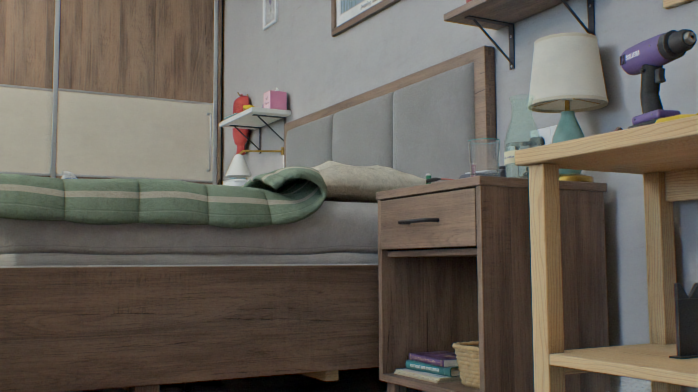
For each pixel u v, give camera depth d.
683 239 1.805
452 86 2.494
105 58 4.330
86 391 2.405
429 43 2.752
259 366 1.997
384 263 2.141
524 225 1.822
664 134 1.328
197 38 4.595
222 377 1.948
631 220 1.939
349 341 2.127
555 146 1.557
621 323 1.955
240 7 4.449
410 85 2.737
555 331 1.597
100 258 1.869
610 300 1.989
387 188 2.329
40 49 4.200
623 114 1.974
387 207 2.115
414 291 2.180
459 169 2.453
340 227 2.164
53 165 4.150
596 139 1.462
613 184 1.994
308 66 3.623
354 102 3.127
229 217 1.979
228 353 1.961
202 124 4.568
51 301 1.772
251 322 1.996
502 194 1.798
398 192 2.065
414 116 2.677
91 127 4.264
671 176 1.774
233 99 4.495
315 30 3.571
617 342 1.964
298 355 2.051
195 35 4.591
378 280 2.185
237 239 2.019
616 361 1.453
